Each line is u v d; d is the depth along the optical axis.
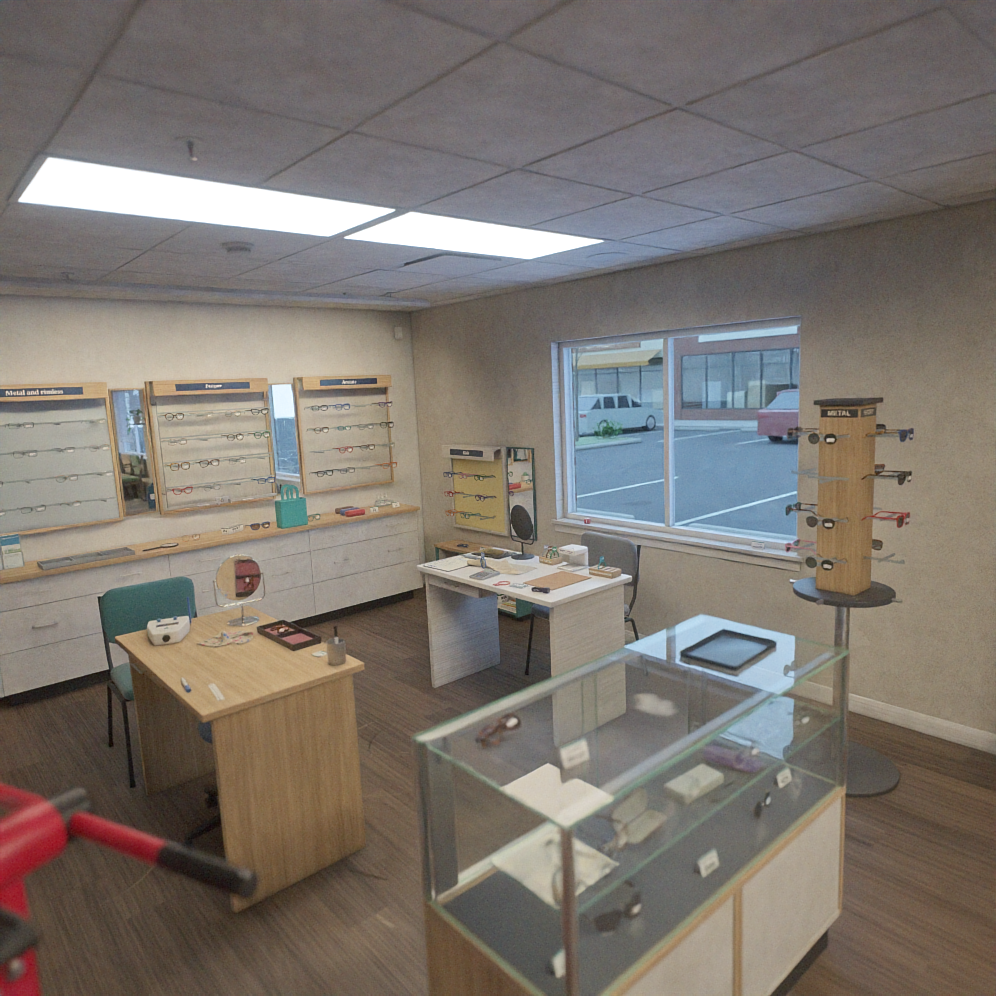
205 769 3.392
